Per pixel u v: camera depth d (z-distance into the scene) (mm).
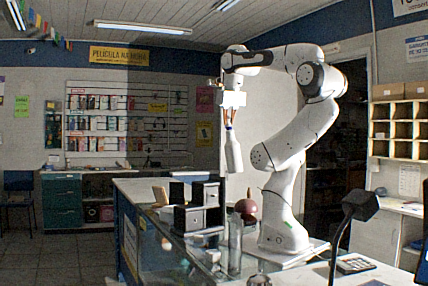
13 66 4229
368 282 890
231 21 3894
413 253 2112
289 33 3757
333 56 3092
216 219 1528
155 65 5067
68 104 4572
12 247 3555
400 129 2299
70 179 4263
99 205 4823
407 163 2350
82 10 3401
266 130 3409
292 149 1153
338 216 5584
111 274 3131
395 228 2063
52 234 4237
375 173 2662
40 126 4445
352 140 6692
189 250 1245
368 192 725
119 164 4929
